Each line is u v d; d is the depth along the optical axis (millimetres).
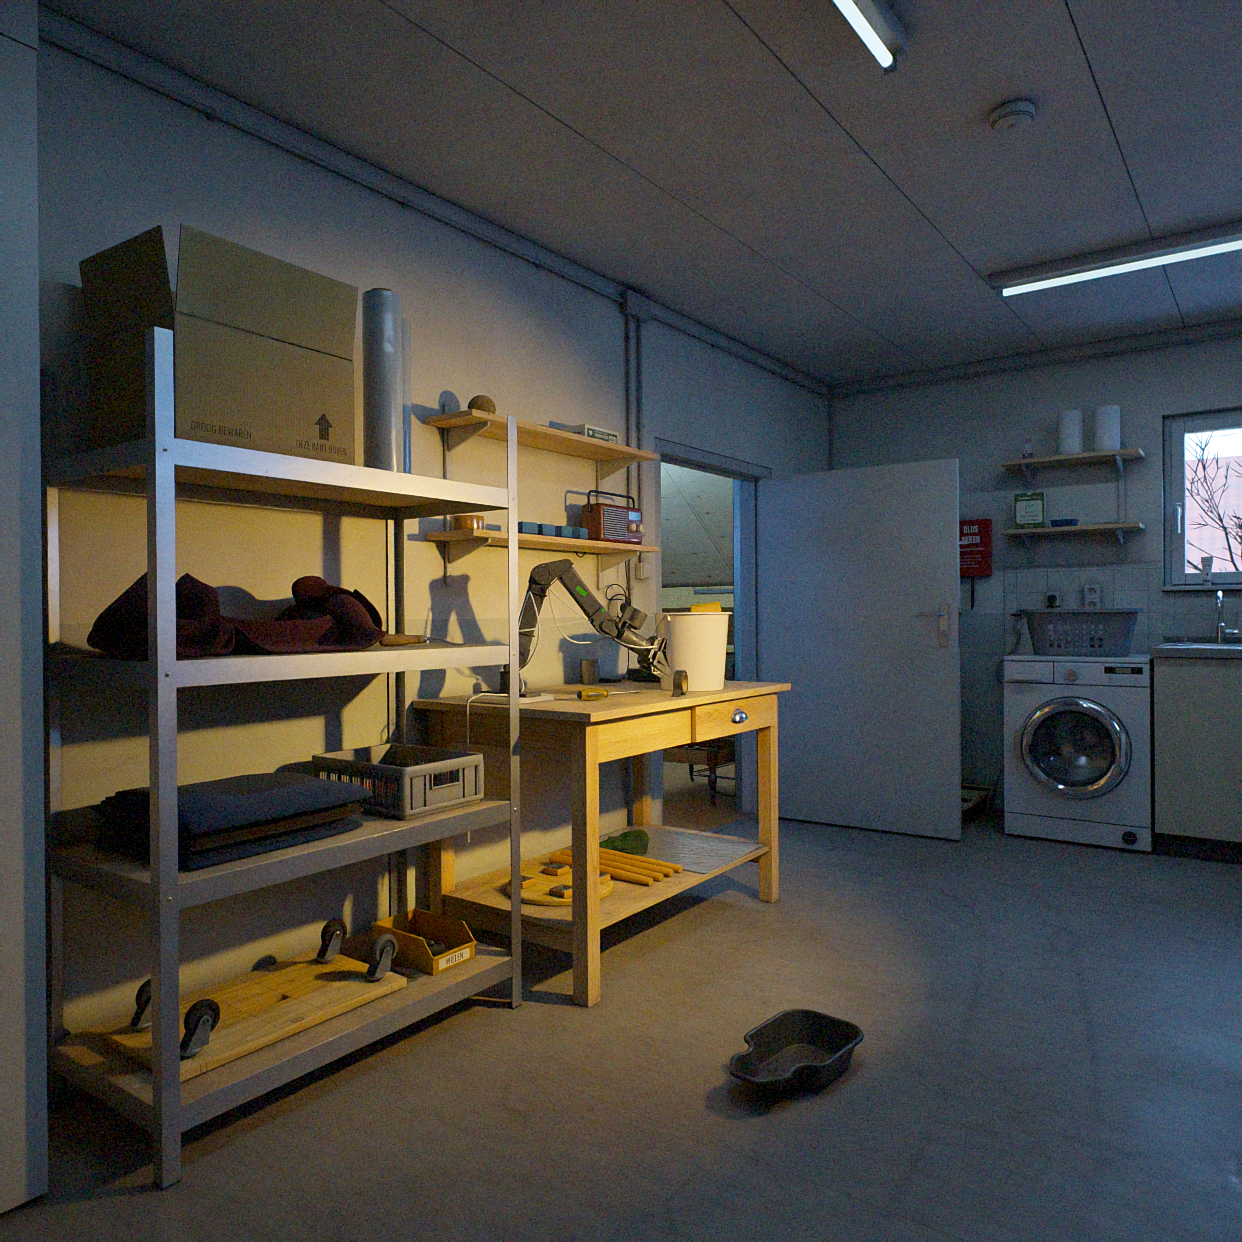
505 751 3157
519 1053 2207
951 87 2331
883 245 3333
